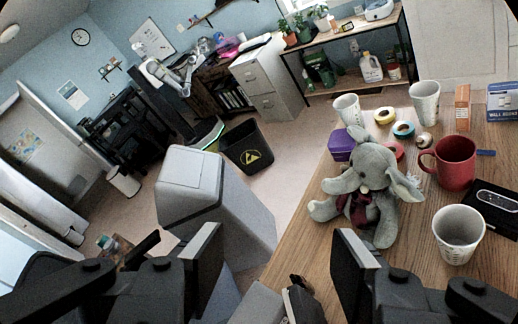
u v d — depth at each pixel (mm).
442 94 1629
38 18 2476
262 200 1931
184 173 1181
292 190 1831
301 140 2172
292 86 2400
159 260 65
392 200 466
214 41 2905
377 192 482
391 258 475
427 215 488
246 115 3104
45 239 2421
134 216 2933
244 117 3096
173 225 1223
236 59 2355
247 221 1317
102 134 3998
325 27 1879
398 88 1934
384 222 465
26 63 3093
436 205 490
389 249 489
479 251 387
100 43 3831
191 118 4208
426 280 410
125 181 3231
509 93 457
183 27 2943
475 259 384
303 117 2396
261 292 506
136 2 2935
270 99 2369
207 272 83
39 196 3086
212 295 995
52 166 4498
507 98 466
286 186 1893
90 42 3714
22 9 2001
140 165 3450
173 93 4353
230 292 990
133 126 3179
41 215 3097
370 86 1924
